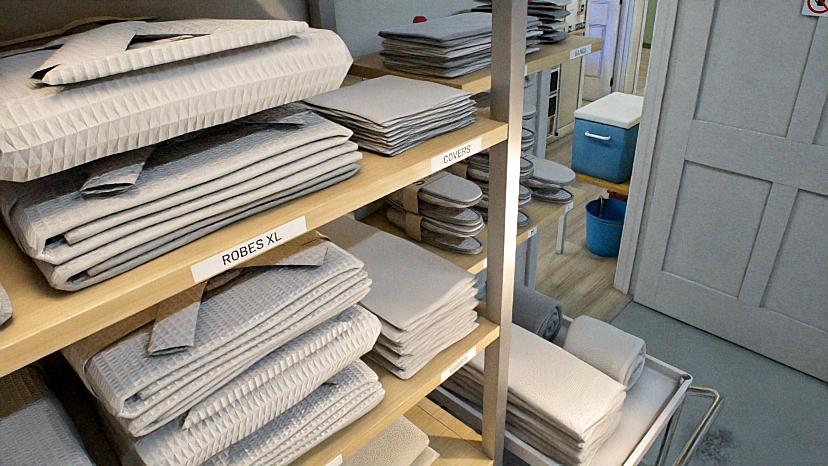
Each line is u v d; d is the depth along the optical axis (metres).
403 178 0.598
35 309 0.397
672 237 2.498
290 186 0.512
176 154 0.490
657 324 2.615
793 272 2.164
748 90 2.032
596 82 5.637
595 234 3.108
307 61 0.486
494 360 0.922
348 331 0.658
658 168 2.405
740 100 2.066
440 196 0.992
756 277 2.270
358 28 1.005
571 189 1.249
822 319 2.146
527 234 1.101
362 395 0.710
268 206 0.520
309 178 0.525
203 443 0.544
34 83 0.382
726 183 2.227
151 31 0.487
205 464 0.581
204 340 0.524
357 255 0.908
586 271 3.038
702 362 2.375
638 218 2.609
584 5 4.455
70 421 0.603
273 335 0.575
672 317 2.654
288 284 0.599
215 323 0.545
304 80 0.490
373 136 0.622
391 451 0.907
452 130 0.687
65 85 0.373
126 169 0.430
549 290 2.903
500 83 0.692
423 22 0.947
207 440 0.547
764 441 1.992
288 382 0.606
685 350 2.448
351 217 1.101
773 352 2.336
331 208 0.537
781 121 1.990
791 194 2.049
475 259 1.013
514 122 0.716
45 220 0.393
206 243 0.472
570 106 4.839
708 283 2.454
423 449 0.931
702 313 2.518
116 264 0.424
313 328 0.633
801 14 1.814
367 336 0.676
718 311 2.455
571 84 4.728
